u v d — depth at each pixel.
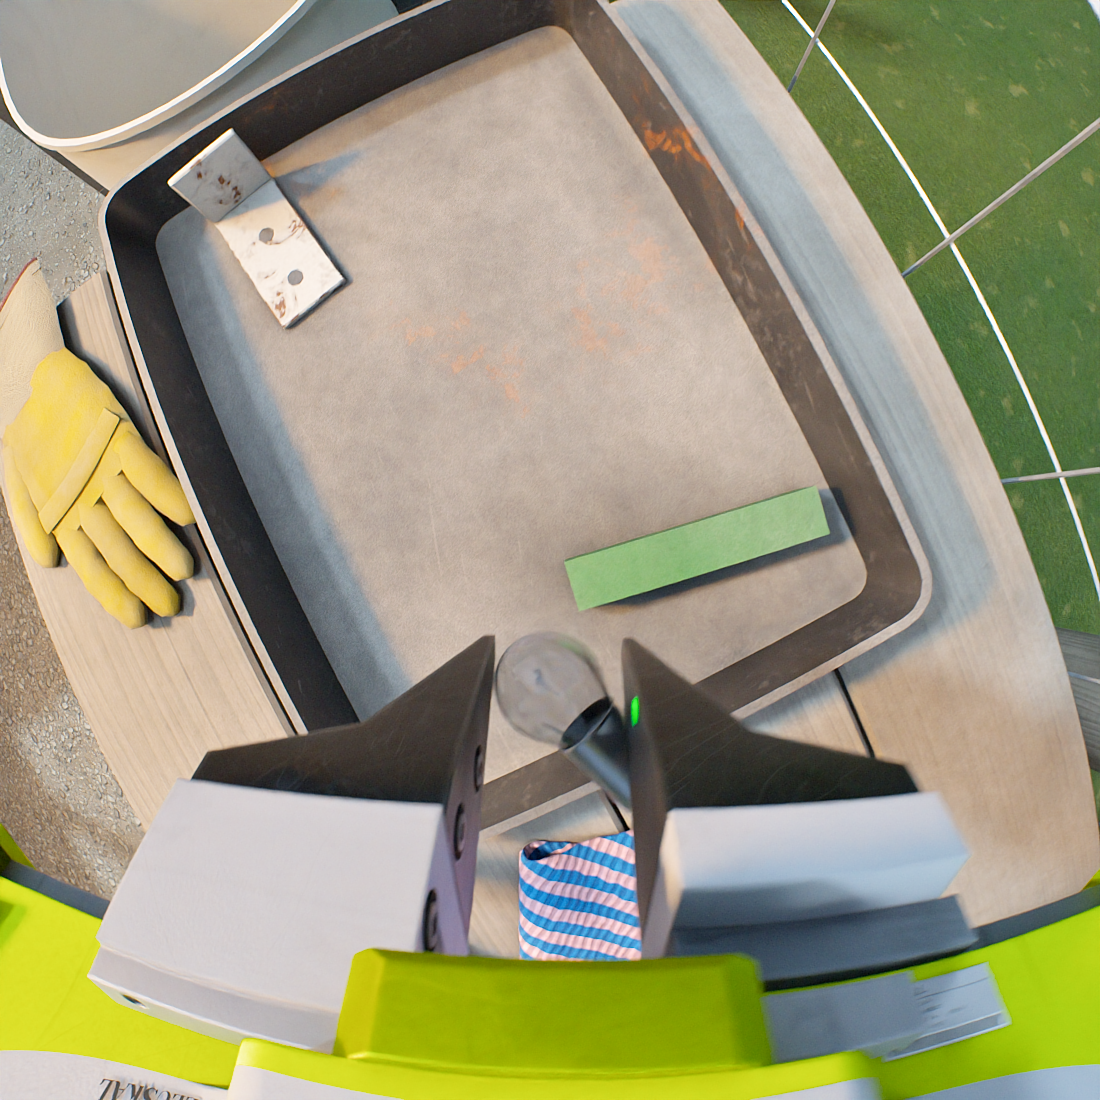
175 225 0.323
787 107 0.325
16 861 0.067
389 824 0.070
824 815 0.071
